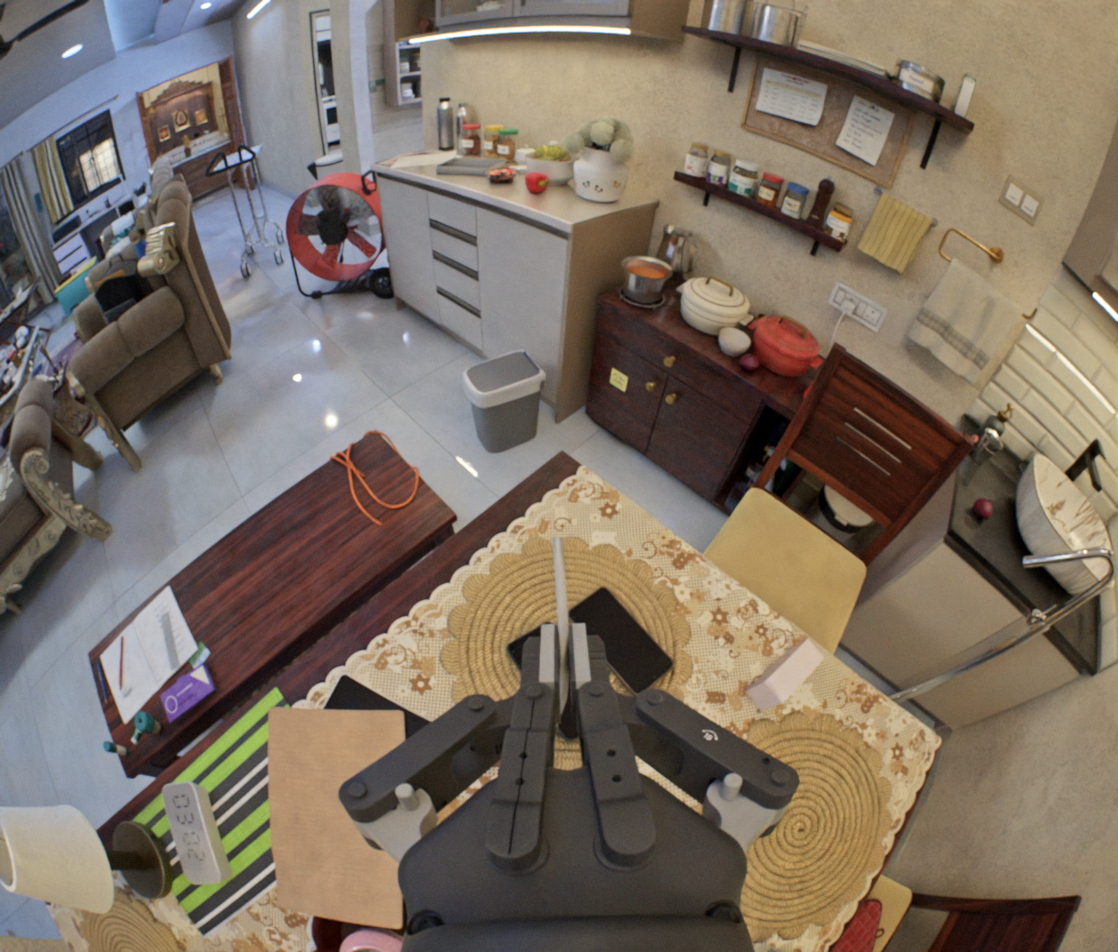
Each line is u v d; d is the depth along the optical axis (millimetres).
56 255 2395
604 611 616
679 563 690
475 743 125
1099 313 553
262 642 807
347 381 1985
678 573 680
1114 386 587
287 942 267
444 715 123
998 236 715
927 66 568
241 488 1558
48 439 949
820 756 493
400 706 513
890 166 833
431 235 1735
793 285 1291
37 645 876
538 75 1366
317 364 2054
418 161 1663
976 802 670
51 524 1002
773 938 327
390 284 2430
